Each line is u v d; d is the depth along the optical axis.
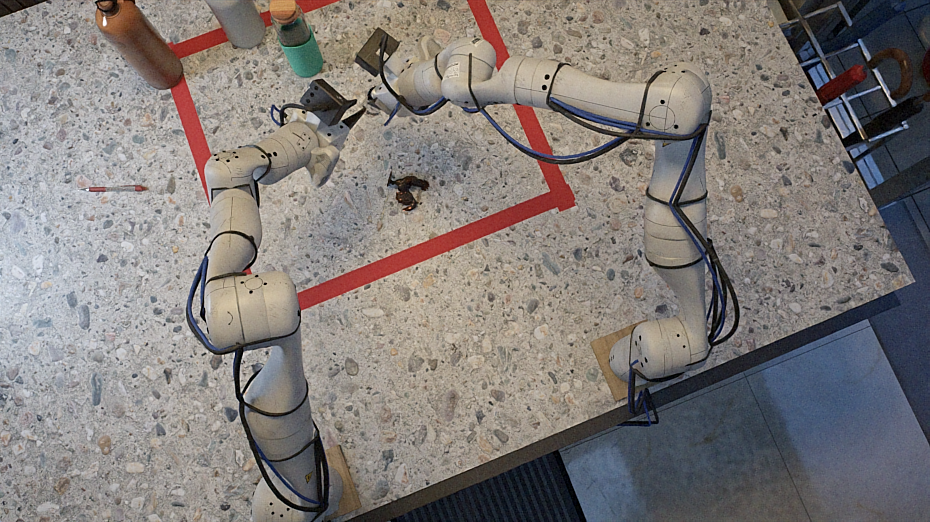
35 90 1.682
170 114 1.670
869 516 2.311
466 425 1.526
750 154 1.651
